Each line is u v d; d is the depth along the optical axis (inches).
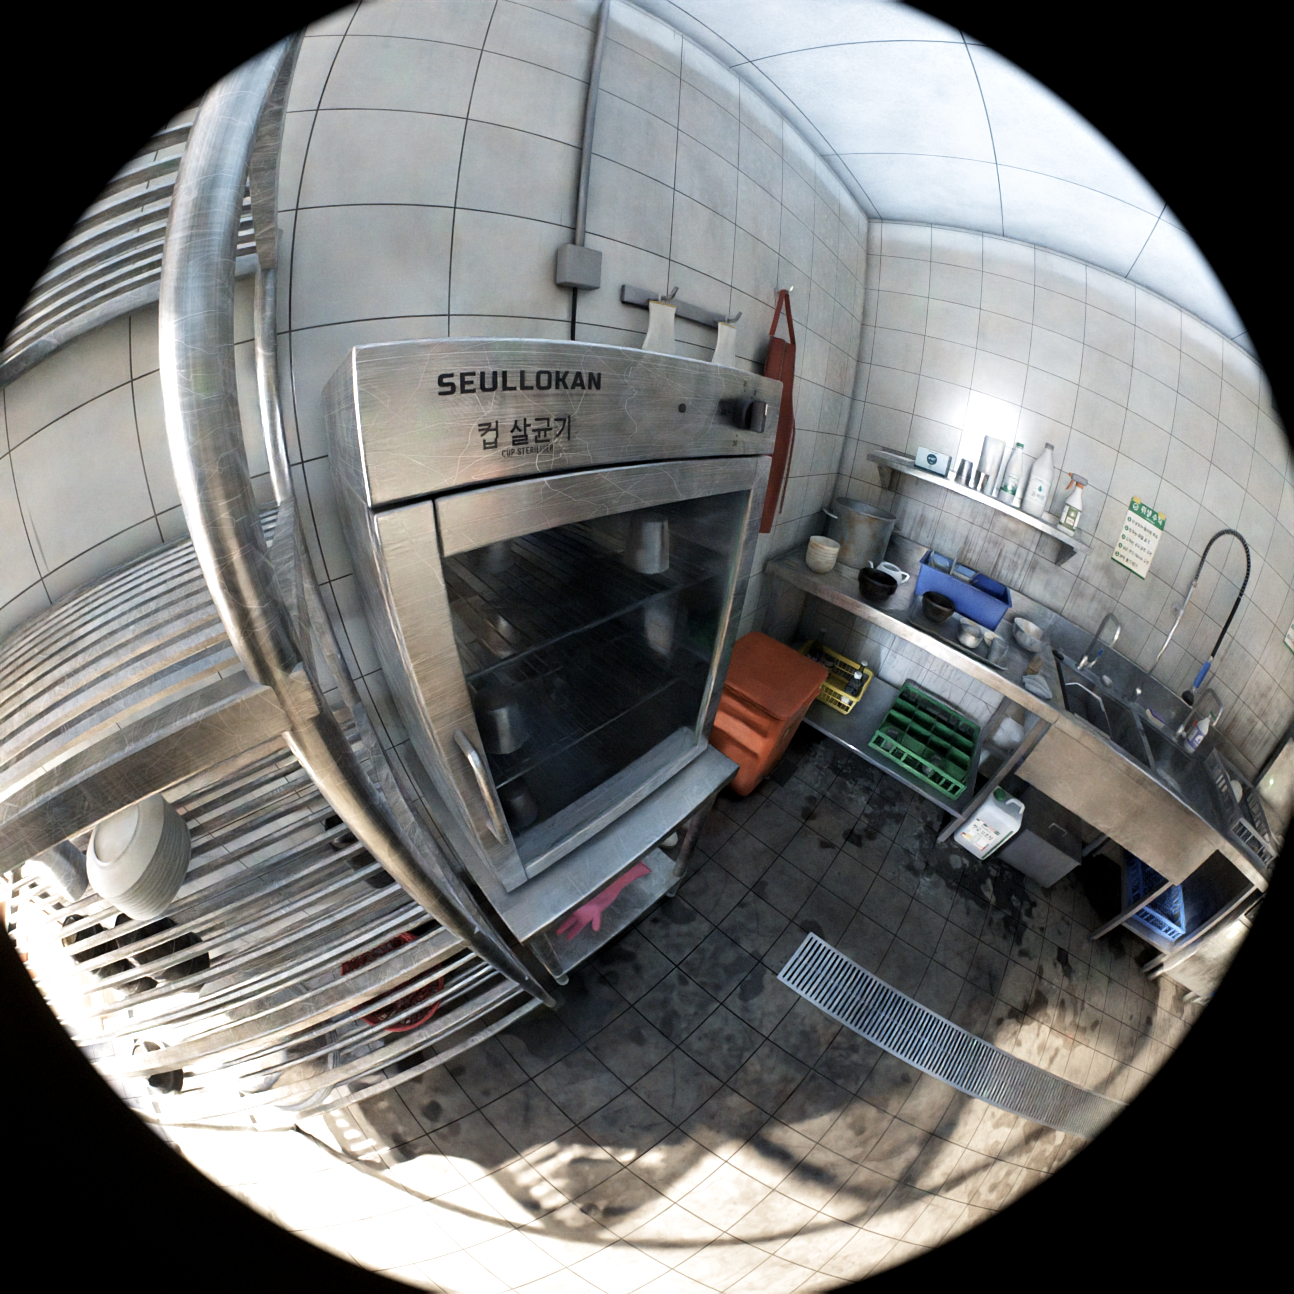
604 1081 26.98
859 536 61.06
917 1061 23.27
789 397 44.53
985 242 28.12
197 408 2.76
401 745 30.75
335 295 13.33
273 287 9.92
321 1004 8.95
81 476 6.43
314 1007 8.70
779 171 25.37
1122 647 35.49
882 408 59.09
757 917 45.84
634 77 11.51
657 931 44.49
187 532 12.90
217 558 3.87
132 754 3.22
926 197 26.32
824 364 50.49
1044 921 33.54
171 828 11.18
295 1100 11.16
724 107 16.67
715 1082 26.65
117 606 6.79
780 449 48.84
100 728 3.52
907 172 22.49
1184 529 20.44
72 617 5.99
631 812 28.30
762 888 49.65
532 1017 33.29
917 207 30.18
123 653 5.25
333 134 6.07
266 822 15.78
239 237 5.83
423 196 12.52
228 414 3.27
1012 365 37.20
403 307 16.44
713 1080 26.90
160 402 8.98
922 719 65.32
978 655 41.87
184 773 4.14
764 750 54.68
